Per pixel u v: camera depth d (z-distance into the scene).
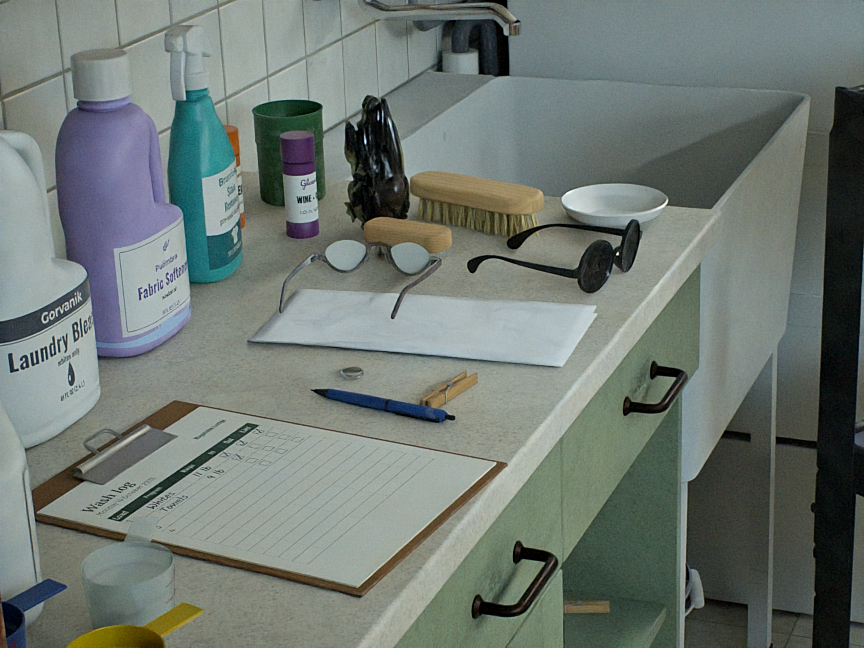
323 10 2.471
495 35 2.870
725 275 2.228
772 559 2.855
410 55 2.759
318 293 1.857
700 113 2.666
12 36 1.831
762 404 2.731
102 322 1.700
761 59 2.706
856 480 2.009
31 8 1.856
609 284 1.855
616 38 2.776
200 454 1.508
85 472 1.477
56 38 1.901
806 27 2.665
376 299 1.835
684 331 2.043
